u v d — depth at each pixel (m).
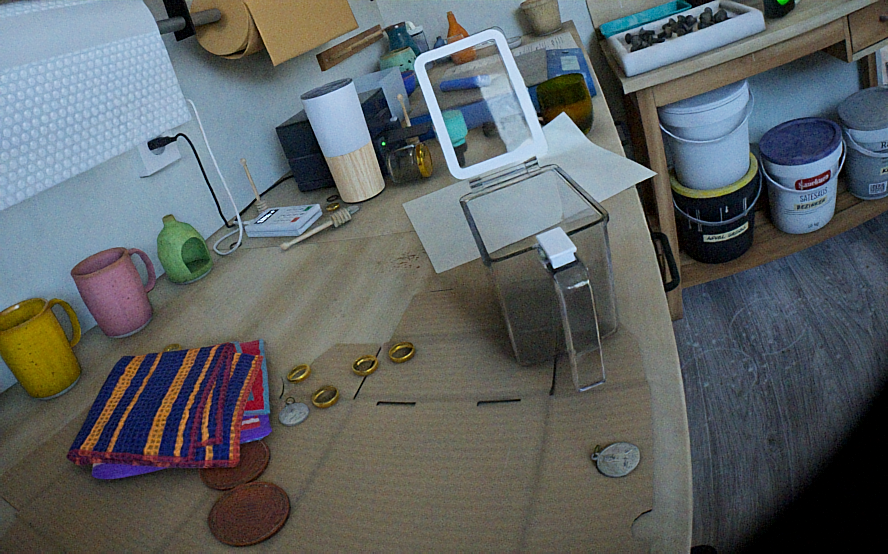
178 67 0.913
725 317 0.964
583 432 0.211
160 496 0.258
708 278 1.023
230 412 0.318
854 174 0.856
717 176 1.027
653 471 0.158
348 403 0.323
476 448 0.236
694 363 0.888
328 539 0.197
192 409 0.322
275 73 1.183
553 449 0.209
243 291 0.584
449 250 0.511
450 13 1.603
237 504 0.239
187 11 0.747
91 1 0.551
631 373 0.237
